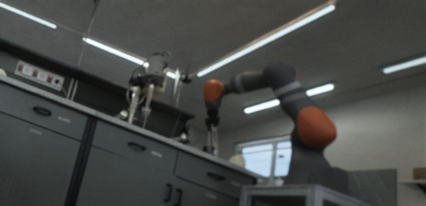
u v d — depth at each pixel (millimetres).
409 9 2600
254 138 5169
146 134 1737
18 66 2480
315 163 1467
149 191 1672
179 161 1776
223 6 3186
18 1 4186
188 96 5143
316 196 1281
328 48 3265
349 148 3806
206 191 1770
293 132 1604
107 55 4748
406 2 2553
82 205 1613
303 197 1357
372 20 2802
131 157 1724
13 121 1636
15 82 1650
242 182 1828
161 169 1744
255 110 4891
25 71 2472
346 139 3872
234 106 4979
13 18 4608
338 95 3892
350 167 3727
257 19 3204
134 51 4426
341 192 1374
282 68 1662
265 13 3102
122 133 1743
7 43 2403
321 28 3058
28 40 5072
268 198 1632
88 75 2481
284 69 1658
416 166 3162
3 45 2480
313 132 1490
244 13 3184
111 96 2592
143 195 1663
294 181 1488
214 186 1787
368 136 3656
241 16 3233
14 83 1648
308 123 1514
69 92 2522
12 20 4666
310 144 1526
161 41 4028
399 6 2603
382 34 2904
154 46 4173
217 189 1787
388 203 3261
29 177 1592
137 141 1751
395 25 2777
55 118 1684
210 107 2089
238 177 1830
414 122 3295
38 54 2433
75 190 1625
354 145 3765
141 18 3740
